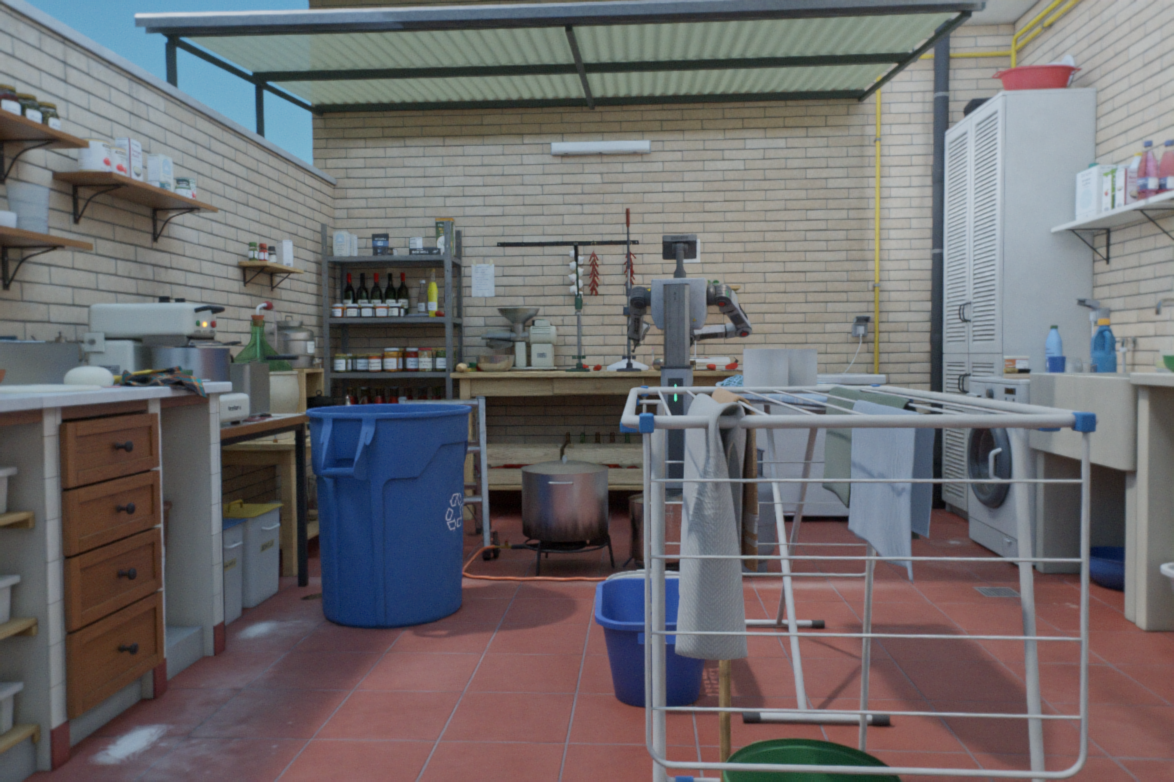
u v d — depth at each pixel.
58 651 2.162
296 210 5.199
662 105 5.678
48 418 2.128
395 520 3.187
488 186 5.772
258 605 3.538
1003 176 4.567
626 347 5.752
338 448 3.174
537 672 2.758
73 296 3.173
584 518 3.917
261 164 4.729
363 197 5.824
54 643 2.148
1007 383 4.123
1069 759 2.159
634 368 5.189
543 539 3.922
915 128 5.582
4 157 2.841
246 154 4.564
